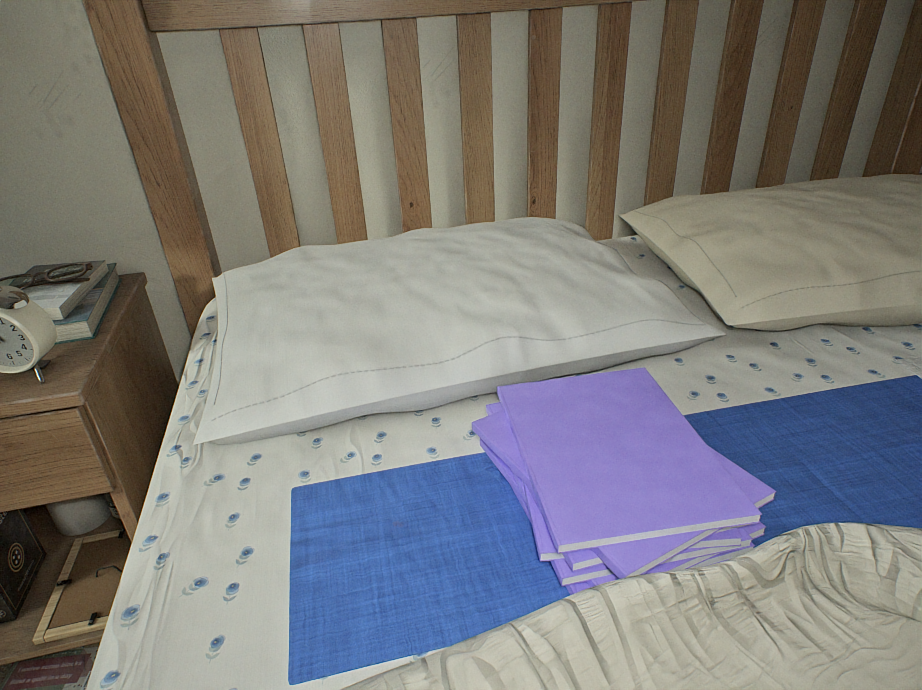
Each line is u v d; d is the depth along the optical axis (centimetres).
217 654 50.3
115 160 107.5
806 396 75.7
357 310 74.2
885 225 88.1
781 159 128.1
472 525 60.2
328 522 61.6
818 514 59.7
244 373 68.5
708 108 126.1
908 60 125.3
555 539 50.1
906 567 46.4
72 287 97.1
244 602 54.3
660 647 44.0
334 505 63.6
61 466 86.2
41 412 82.3
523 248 87.1
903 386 76.5
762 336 88.4
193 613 53.5
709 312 95.2
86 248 113.3
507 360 71.5
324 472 68.2
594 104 114.4
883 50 128.5
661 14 115.4
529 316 73.9
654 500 53.2
